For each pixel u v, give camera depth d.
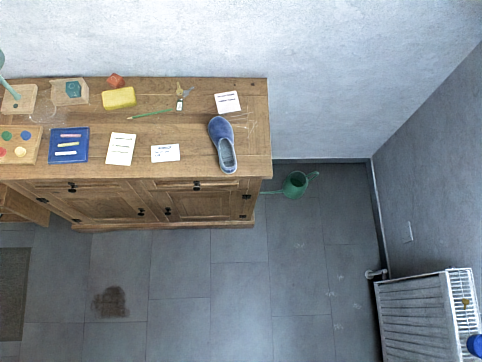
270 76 1.244
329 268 1.822
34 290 1.706
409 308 1.336
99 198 1.343
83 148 1.079
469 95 1.158
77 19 0.963
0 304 1.667
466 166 1.186
